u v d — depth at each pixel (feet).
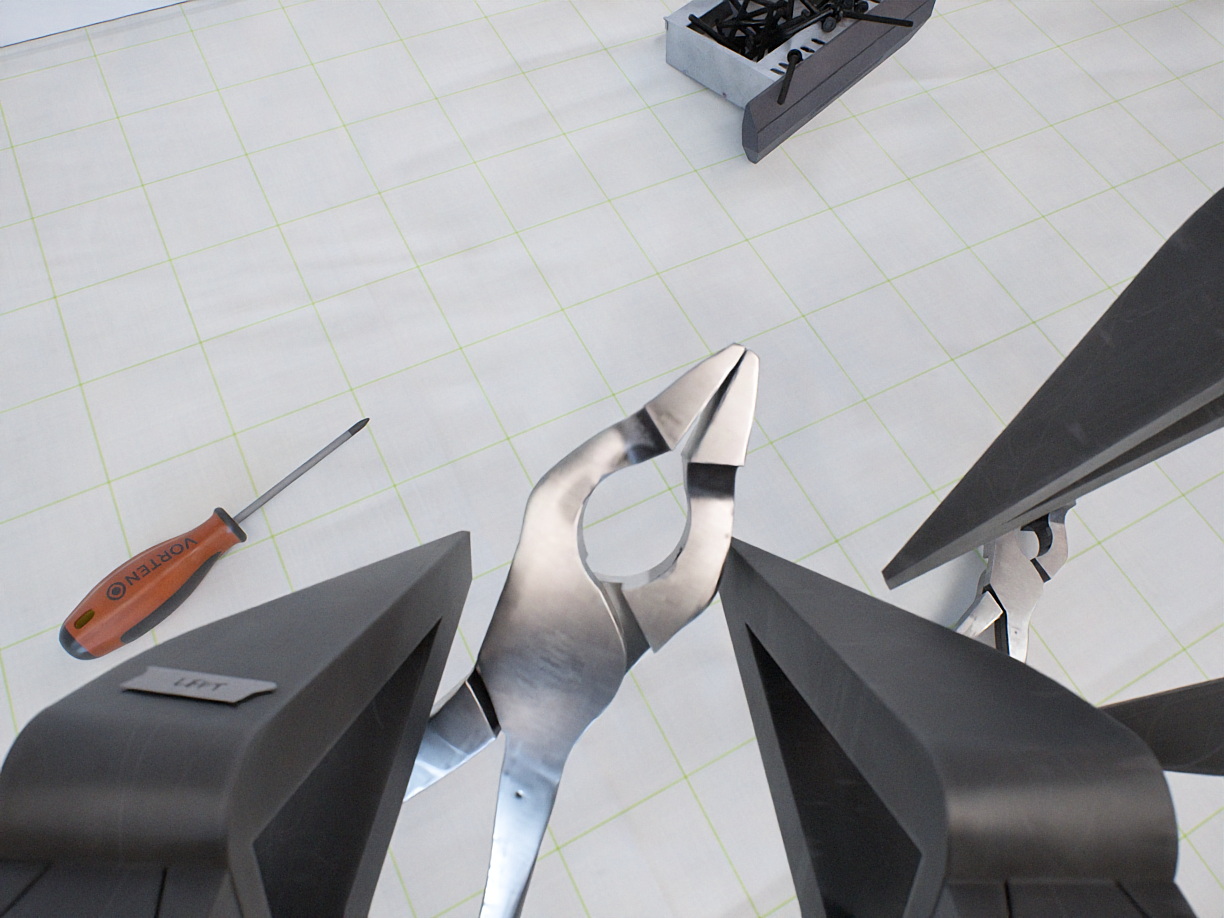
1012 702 0.261
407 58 1.669
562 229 1.496
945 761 0.231
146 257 1.409
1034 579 1.175
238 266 1.413
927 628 0.325
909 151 1.644
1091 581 1.257
